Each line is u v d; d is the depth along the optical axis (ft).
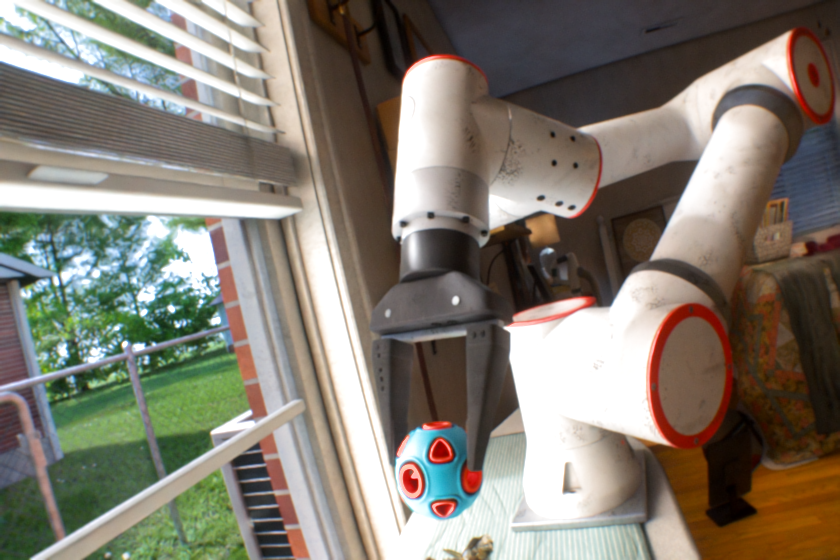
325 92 2.779
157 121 1.490
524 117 1.292
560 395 1.551
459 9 7.937
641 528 1.502
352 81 3.268
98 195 1.230
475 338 1.031
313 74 2.543
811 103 1.610
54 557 1.054
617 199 12.863
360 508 2.500
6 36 1.019
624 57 12.308
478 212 1.151
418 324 1.130
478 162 1.190
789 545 4.668
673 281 1.332
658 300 1.320
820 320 6.164
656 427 1.179
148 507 1.360
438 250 1.109
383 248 3.206
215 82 1.940
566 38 10.254
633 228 12.488
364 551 2.539
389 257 3.281
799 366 6.338
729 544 5.053
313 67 2.543
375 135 2.956
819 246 7.419
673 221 1.551
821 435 6.115
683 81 12.048
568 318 1.621
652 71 12.233
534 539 1.644
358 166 3.066
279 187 2.423
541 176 1.323
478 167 1.186
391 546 2.523
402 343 1.211
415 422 3.098
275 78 2.333
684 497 6.321
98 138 1.241
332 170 2.559
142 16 1.544
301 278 2.442
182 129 1.604
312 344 2.465
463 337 4.867
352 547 2.432
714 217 1.438
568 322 1.594
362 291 2.601
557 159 1.318
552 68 12.014
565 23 9.455
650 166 2.032
